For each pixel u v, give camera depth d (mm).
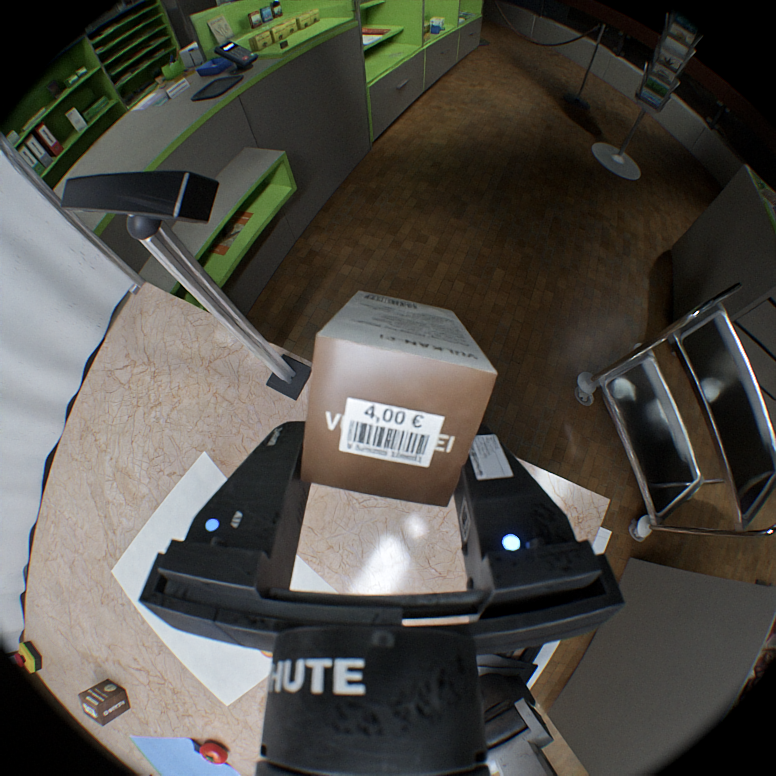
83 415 551
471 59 2476
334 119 1403
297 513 126
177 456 526
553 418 1425
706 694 384
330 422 122
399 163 1890
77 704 325
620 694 715
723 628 501
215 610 74
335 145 1550
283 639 66
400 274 1641
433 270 1644
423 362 112
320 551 482
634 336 1528
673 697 492
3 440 381
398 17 1434
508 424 1425
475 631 72
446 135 1984
